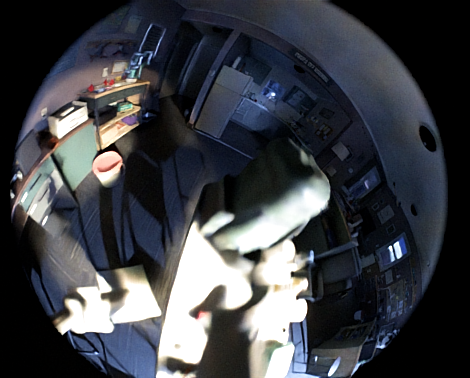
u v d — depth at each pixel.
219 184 0.468
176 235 1.149
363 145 1.844
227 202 0.435
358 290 1.779
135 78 0.920
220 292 0.161
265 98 3.497
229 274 0.471
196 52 2.375
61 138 0.374
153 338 0.475
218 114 2.157
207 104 2.023
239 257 0.362
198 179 1.695
